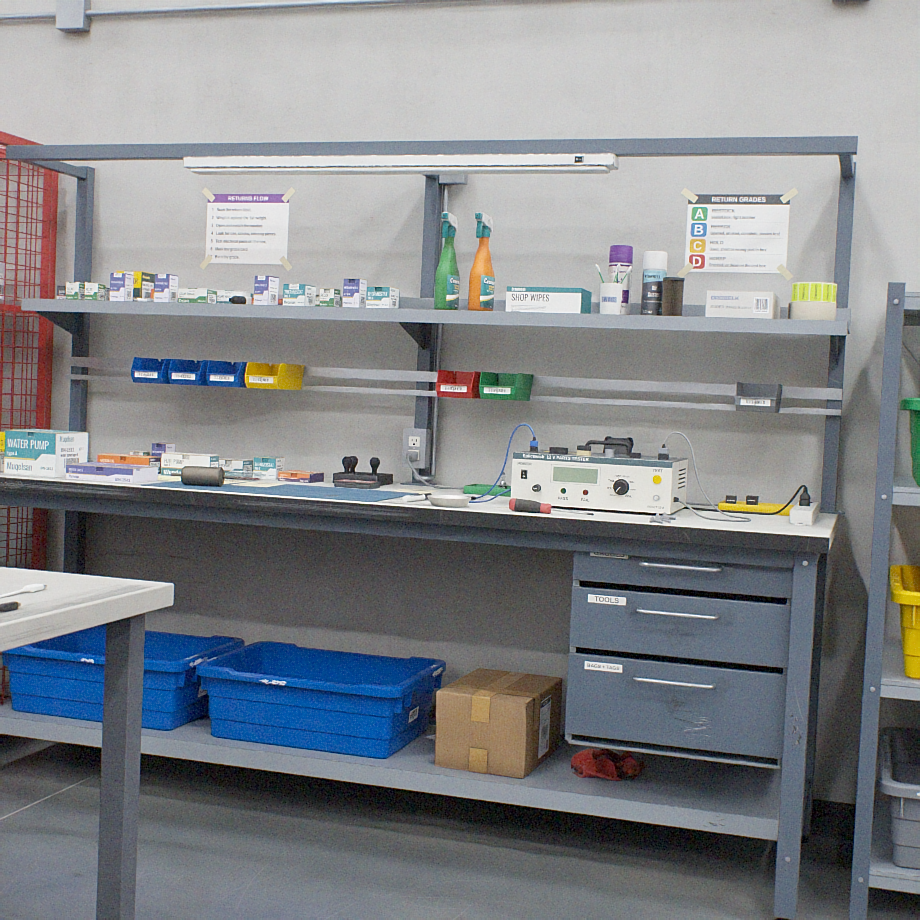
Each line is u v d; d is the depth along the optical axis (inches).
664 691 125.41
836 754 147.77
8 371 177.36
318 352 164.33
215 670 145.24
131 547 172.77
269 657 160.99
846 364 146.19
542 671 157.28
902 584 142.46
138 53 170.28
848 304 145.94
